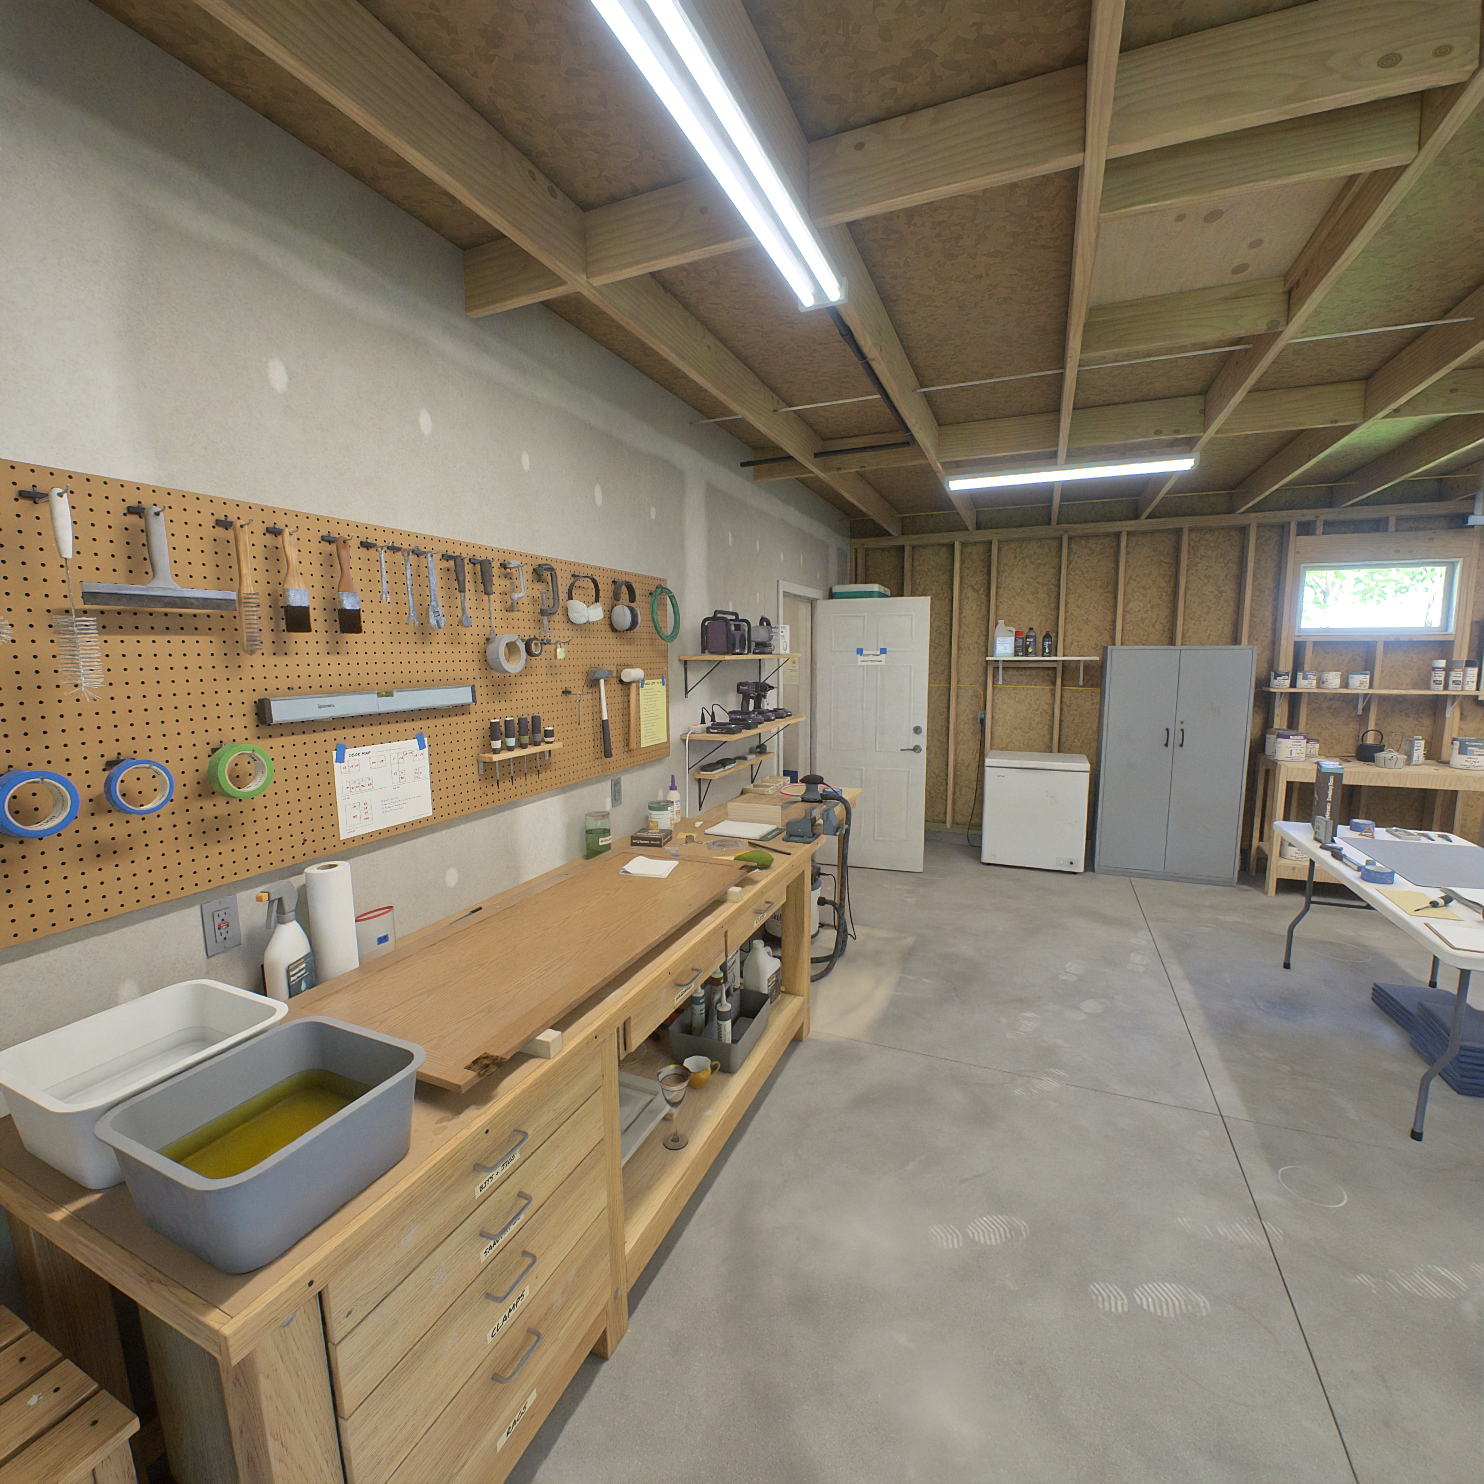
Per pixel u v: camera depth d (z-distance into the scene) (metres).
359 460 1.678
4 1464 0.770
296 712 1.510
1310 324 2.385
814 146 1.527
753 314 2.341
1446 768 4.264
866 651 5.079
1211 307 2.084
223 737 1.398
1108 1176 2.154
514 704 2.191
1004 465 3.707
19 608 1.095
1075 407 3.255
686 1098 2.251
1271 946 3.808
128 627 1.237
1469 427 3.167
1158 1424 1.436
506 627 2.142
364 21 1.176
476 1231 1.156
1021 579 5.608
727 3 1.131
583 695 2.524
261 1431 0.850
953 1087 2.621
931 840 6.024
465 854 2.060
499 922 1.825
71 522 1.152
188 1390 1.112
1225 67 1.222
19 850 1.108
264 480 1.471
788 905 2.894
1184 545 5.014
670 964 1.694
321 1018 1.153
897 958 3.740
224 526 1.380
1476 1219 1.931
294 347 1.514
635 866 2.260
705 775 3.391
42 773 1.073
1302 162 1.354
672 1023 2.488
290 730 1.527
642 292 2.043
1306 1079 2.615
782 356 2.683
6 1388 0.847
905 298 2.236
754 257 1.995
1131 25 1.224
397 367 1.762
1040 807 5.105
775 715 3.980
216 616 1.375
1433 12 1.100
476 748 2.049
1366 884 2.644
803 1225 1.989
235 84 1.331
